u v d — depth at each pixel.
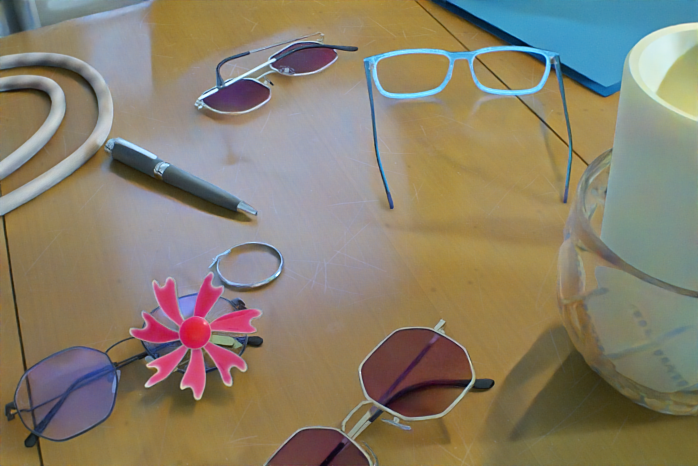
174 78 0.730
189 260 0.558
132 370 0.490
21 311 0.528
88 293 0.538
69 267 0.557
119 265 0.557
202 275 0.547
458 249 0.554
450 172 0.614
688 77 0.407
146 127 0.676
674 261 0.385
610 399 0.459
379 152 0.636
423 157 0.629
